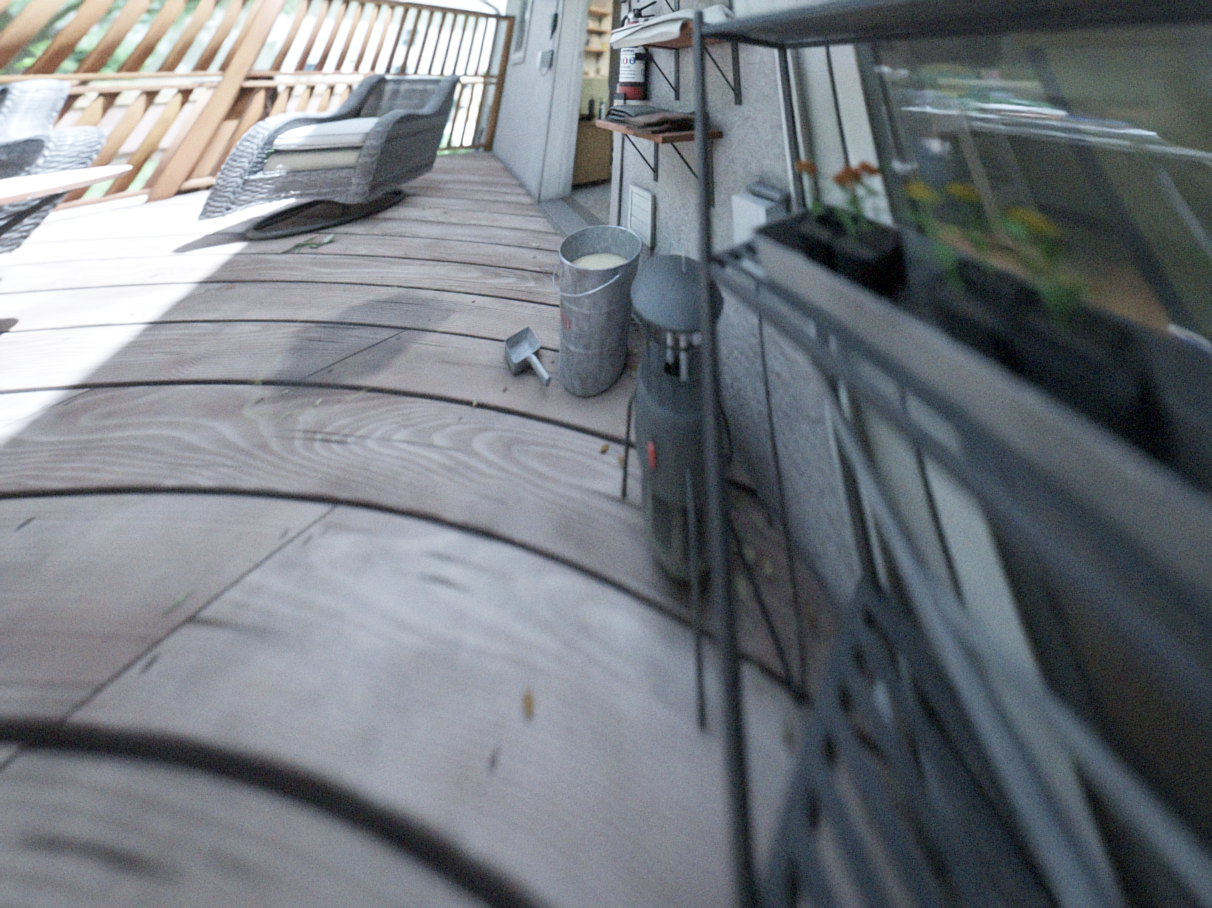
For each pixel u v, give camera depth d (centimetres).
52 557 73.2
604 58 452.9
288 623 59.8
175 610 63.6
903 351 31.4
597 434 76.2
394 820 48.5
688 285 67.2
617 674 53.3
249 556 66.5
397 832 48.3
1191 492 28.7
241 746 53.3
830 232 44.3
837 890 46.3
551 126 214.6
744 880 36.2
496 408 81.6
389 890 46.1
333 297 122.5
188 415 90.7
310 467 75.6
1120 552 24.4
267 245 165.1
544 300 113.9
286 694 55.2
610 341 85.5
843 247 40.4
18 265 181.9
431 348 97.6
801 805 40.4
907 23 49.7
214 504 73.8
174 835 50.4
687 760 49.6
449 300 115.7
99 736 57.0
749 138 82.7
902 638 48.3
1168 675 21.9
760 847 47.0
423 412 81.8
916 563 37.9
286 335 108.5
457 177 255.9
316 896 46.5
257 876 47.8
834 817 40.1
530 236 158.1
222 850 49.1
